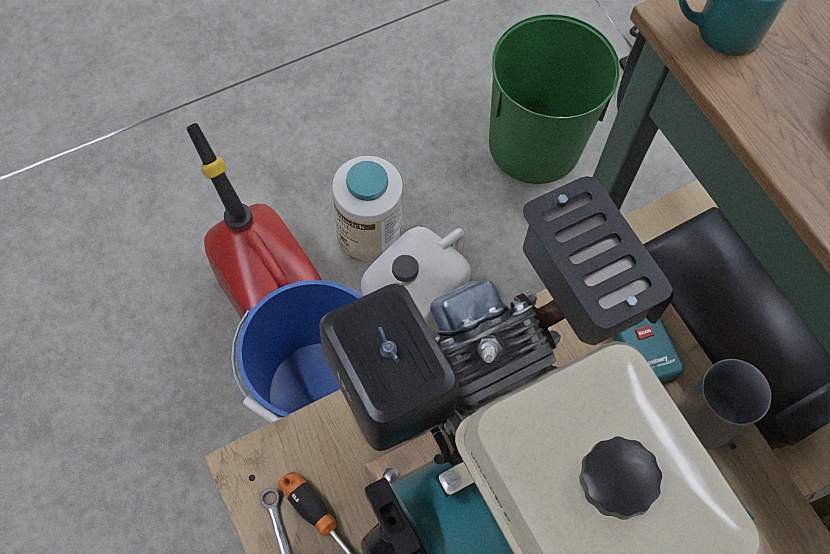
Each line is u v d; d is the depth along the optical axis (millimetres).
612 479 676
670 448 709
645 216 1610
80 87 1973
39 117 1939
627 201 1883
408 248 1546
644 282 798
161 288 1780
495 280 1802
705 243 1520
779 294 1484
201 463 1638
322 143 1927
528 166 1831
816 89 1027
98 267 1796
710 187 1139
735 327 1458
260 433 1071
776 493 1054
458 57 2028
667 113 1156
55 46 2018
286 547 1012
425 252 1548
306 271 1647
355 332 762
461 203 1873
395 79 2000
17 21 2045
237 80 1990
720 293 1482
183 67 2001
